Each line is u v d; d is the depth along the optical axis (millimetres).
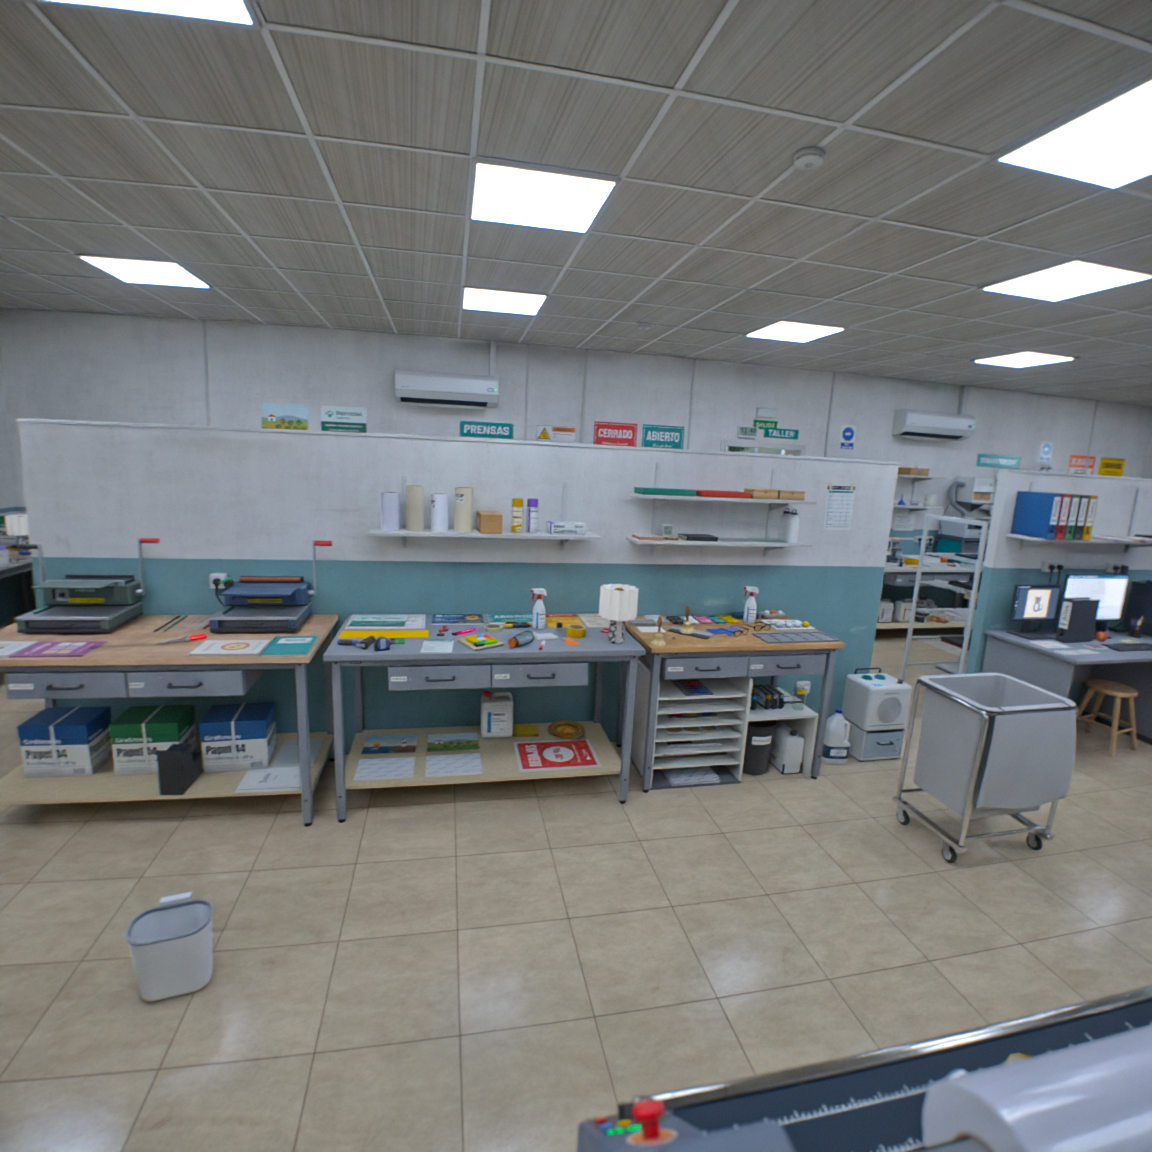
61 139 2144
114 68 1722
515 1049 1815
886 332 4648
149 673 2592
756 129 1952
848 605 4098
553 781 3410
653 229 2869
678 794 3331
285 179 2471
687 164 2217
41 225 3034
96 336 5186
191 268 3772
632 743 3667
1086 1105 516
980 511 7375
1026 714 2643
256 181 2495
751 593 3725
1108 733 4339
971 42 1470
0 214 2873
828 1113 863
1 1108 1518
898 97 1726
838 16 1421
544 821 3023
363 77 1762
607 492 3614
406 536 3411
